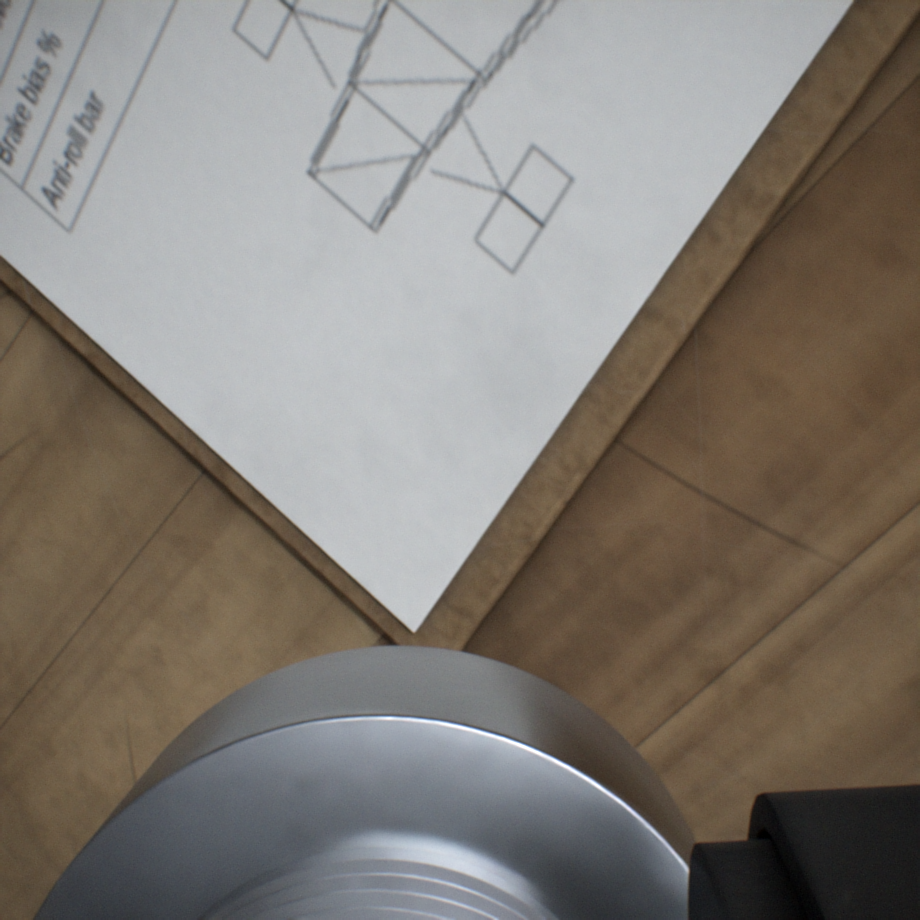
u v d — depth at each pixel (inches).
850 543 13.71
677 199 13.16
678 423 14.02
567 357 13.99
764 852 2.55
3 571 17.85
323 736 3.39
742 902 2.44
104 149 15.30
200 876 3.41
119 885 3.41
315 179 14.47
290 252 14.81
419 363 14.61
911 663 13.82
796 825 2.50
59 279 15.99
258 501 15.91
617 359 13.88
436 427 14.74
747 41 12.54
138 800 3.40
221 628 16.82
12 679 18.31
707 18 12.61
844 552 13.76
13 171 15.82
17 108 15.57
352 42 13.91
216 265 15.18
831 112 12.51
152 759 17.80
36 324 16.59
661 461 14.20
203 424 15.81
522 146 13.57
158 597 17.05
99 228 15.60
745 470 13.90
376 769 3.40
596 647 15.05
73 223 15.71
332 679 3.81
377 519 15.32
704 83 12.78
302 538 15.83
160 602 17.06
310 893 3.21
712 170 12.97
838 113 12.50
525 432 14.39
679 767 15.08
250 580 16.47
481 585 15.15
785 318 13.35
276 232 14.81
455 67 13.60
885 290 12.94
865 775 14.32
